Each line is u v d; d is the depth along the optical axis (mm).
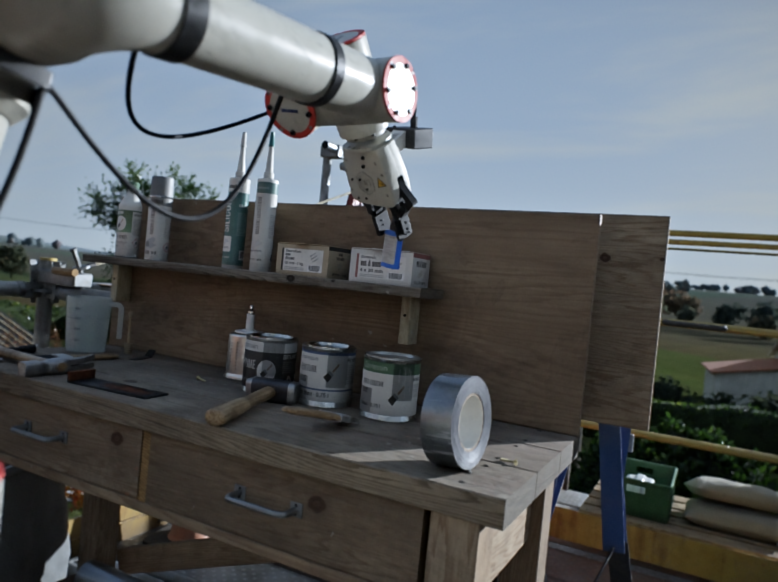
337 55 681
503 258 1273
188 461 1066
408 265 1256
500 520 799
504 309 1269
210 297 1627
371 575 900
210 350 1622
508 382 1261
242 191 1490
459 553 837
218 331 1612
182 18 513
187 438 1046
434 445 870
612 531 1332
